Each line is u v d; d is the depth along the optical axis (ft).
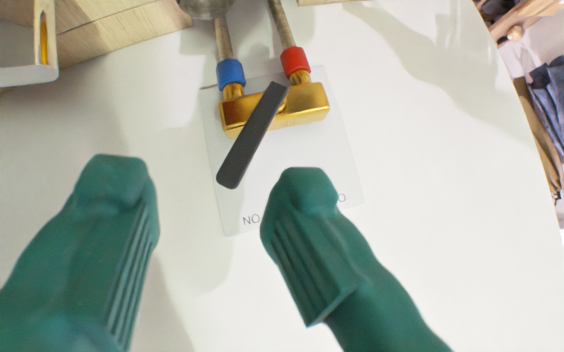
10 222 0.734
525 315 0.690
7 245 0.721
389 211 0.747
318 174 0.216
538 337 0.676
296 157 0.753
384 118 0.790
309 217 0.199
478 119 0.795
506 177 0.764
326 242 0.178
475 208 0.748
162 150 0.772
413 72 0.818
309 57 0.820
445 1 0.875
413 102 0.800
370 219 0.744
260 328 0.697
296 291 0.193
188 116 0.788
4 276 0.705
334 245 0.176
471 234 0.735
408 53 0.830
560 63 2.909
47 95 0.805
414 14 0.859
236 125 0.625
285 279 0.208
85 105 0.797
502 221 0.741
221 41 0.701
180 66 0.815
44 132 0.783
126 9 0.665
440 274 0.717
